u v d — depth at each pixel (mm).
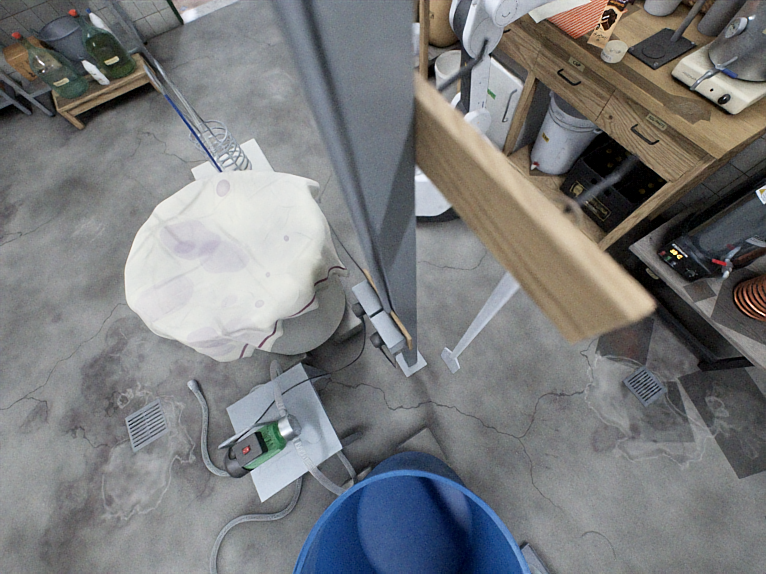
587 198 207
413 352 1286
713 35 1182
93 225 2206
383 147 241
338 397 1661
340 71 175
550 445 1507
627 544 1351
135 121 2566
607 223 1687
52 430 1711
